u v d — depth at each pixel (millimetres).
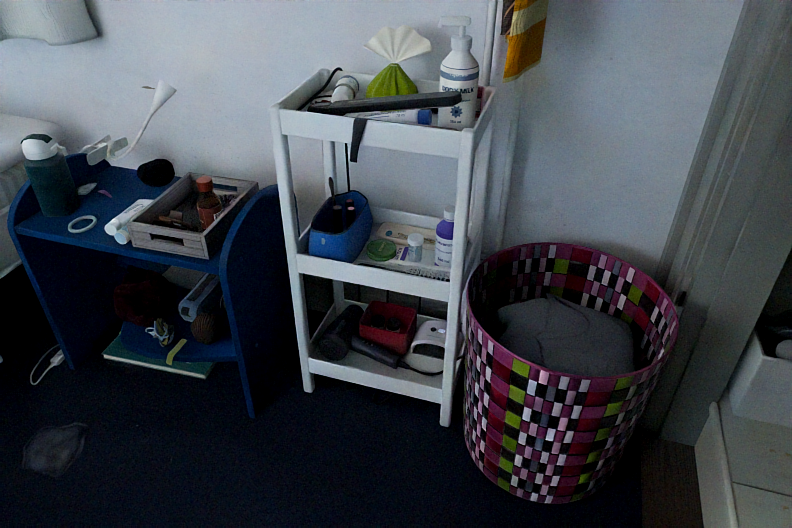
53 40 1301
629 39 1053
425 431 1321
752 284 1040
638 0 1015
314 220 1204
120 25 1351
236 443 1292
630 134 1146
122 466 1243
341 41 1215
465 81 955
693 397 1218
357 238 1206
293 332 1472
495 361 1010
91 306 1482
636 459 1265
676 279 1141
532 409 1009
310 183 1440
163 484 1209
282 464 1249
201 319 1255
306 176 1432
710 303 1100
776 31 849
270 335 1345
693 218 1108
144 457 1261
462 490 1202
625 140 1155
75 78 1475
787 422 1146
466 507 1171
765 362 1084
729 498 1026
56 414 1354
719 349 1135
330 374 1348
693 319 1130
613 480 1223
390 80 1084
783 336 1205
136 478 1220
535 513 1162
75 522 1140
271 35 1254
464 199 986
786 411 1132
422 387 1280
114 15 1341
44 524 1136
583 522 1147
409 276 1117
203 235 1103
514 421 1051
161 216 1173
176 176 1413
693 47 1030
